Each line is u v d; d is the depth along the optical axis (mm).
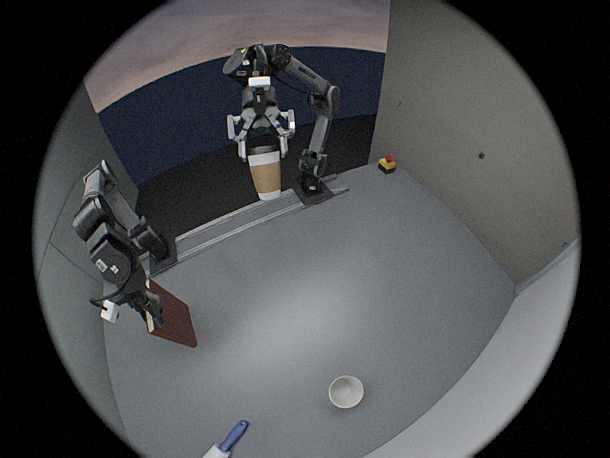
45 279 463
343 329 559
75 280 738
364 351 517
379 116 1736
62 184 722
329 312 591
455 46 695
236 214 809
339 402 381
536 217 733
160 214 1883
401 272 660
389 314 577
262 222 780
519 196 822
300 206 822
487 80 665
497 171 925
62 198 722
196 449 317
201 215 1843
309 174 775
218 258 707
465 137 1051
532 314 335
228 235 742
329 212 824
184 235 751
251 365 498
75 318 623
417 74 1112
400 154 1737
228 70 301
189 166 2392
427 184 1590
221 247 735
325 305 605
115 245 236
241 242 747
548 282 351
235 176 2177
